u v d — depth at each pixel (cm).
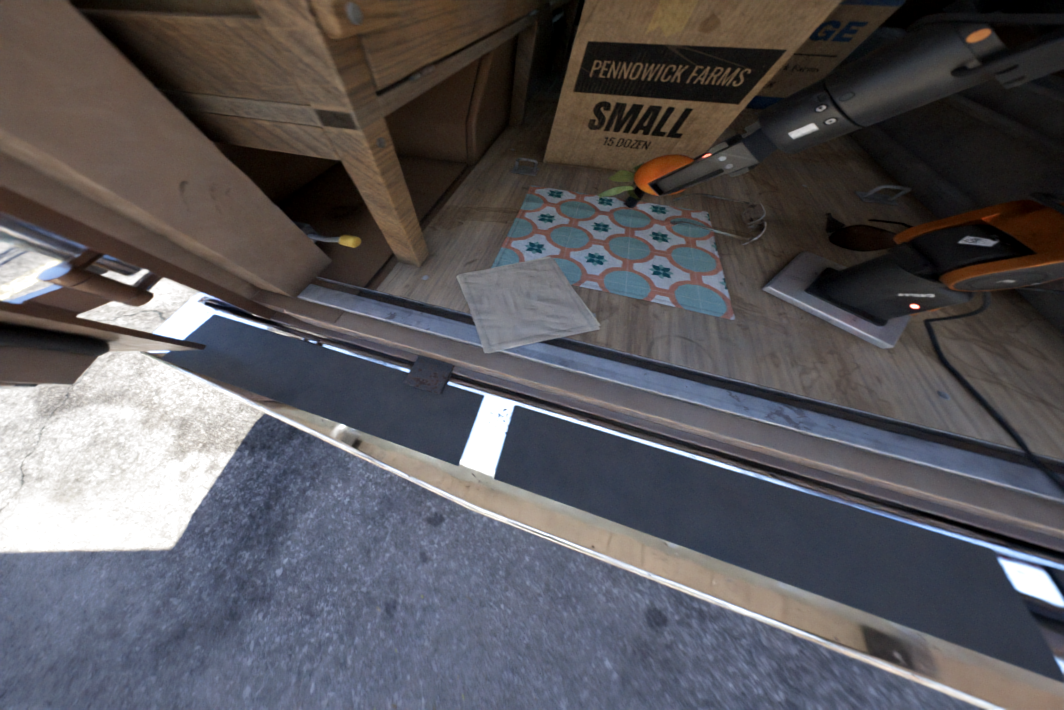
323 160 67.1
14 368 28.8
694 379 35.2
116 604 53.2
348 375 41.5
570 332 37.5
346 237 38.6
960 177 51.9
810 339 36.7
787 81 84.1
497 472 33.6
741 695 46.1
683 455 34.9
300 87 20.7
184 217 26.6
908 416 30.6
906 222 52.2
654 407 32.6
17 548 58.3
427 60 28.0
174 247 31.9
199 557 57.2
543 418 37.5
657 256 46.7
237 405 76.5
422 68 29.1
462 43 33.3
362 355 44.0
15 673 48.1
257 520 60.9
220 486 64.9
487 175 64.5
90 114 19.5
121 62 20.0
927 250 31.2
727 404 31.6
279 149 28.0
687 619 51.4
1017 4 14.7
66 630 51.1
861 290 36.3
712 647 49.3
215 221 29.2
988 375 33.5
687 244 48.6
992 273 26.9
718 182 61.8
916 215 53.6
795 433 30.7
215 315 48.7
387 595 53.6
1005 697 23.5
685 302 40.6
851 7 68.7
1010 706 23.2
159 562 56.8
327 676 47.6
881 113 18.6
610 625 51.0
